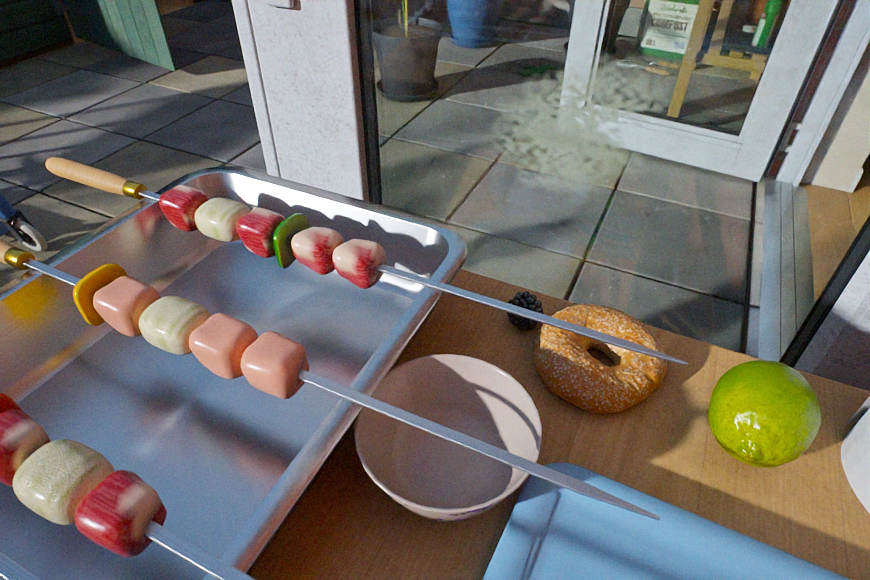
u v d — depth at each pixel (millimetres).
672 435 346
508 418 319
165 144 2239
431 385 334
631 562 276
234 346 305
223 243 491
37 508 240
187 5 3800
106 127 2355
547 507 296
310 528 300
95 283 343
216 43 3192
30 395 364
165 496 312
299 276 459
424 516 279
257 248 398
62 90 2658
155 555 287
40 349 374
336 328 414
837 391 373
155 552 288
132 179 2026
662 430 349
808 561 288
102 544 230
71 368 382
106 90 2659
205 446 337
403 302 436
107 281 351
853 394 371
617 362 375
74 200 1916
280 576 281
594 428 350
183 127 2355
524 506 294
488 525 302
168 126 2363
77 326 395
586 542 284
